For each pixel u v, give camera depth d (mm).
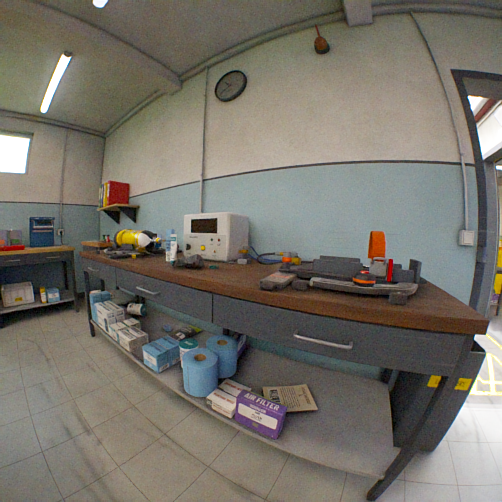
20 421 620
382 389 820
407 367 359
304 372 1103
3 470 316
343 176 1032
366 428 604
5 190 1777
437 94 592
